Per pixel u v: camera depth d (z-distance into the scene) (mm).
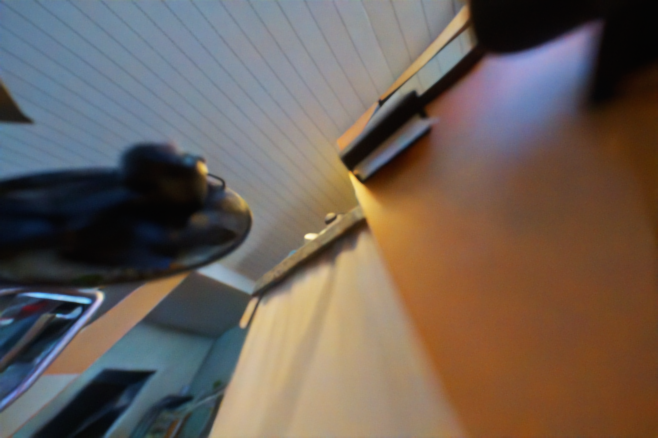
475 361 134
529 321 131
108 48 1700
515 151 231
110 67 1765
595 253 135
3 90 435
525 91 300
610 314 118
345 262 400
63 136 2101
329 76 1756
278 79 1766
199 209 414
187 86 1809
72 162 2255
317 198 2565
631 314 115
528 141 230
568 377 113
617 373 107
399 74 1763
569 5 225
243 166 2268
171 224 352
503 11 235
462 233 202
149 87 1826
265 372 366
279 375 324
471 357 137
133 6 1566
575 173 175
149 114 1951
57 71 1807
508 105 304
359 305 303
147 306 2413
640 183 149
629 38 173
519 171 209
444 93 553
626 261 127
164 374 4236
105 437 3573
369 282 303
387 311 245
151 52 1692
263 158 2210
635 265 125
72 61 1763
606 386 107
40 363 957
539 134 227
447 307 165
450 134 365
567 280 133
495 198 204
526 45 262
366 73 1750
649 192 143
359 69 1733
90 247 298
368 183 496
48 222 251
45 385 1834
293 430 243
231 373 3448
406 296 197
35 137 2118
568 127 211
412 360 193
